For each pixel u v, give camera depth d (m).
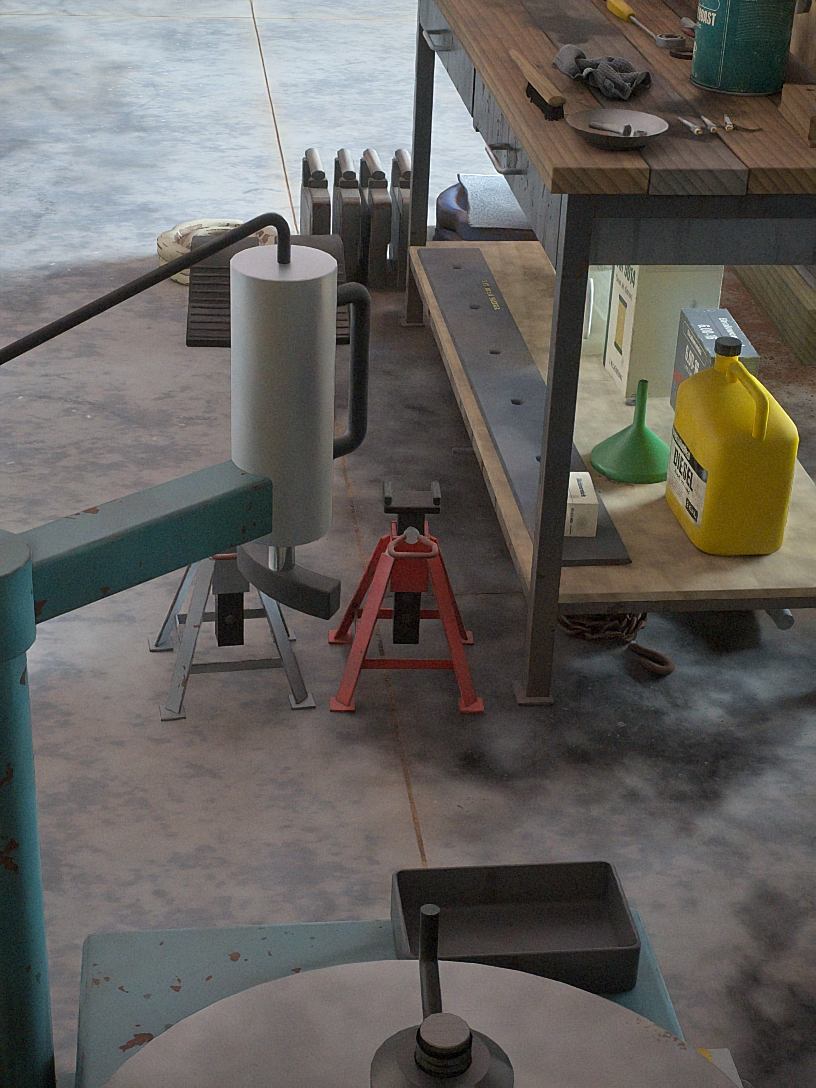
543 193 2.783
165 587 3.296
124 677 3.029
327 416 1.408
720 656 3.165
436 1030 1.150
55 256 4.788
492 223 4.520
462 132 5.974
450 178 5.528
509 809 2.753
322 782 2.794
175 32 7.030
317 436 1.405
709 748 2.917
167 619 3.066
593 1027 1.409
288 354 1.361
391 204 4.529
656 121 2.711
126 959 1.573
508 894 1.642
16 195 5.217
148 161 5.554
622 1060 1.379
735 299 4.714
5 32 6.918
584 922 1.634
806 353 4.330
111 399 4.006
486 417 3.488
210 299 4.329
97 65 6.541
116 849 2.631
